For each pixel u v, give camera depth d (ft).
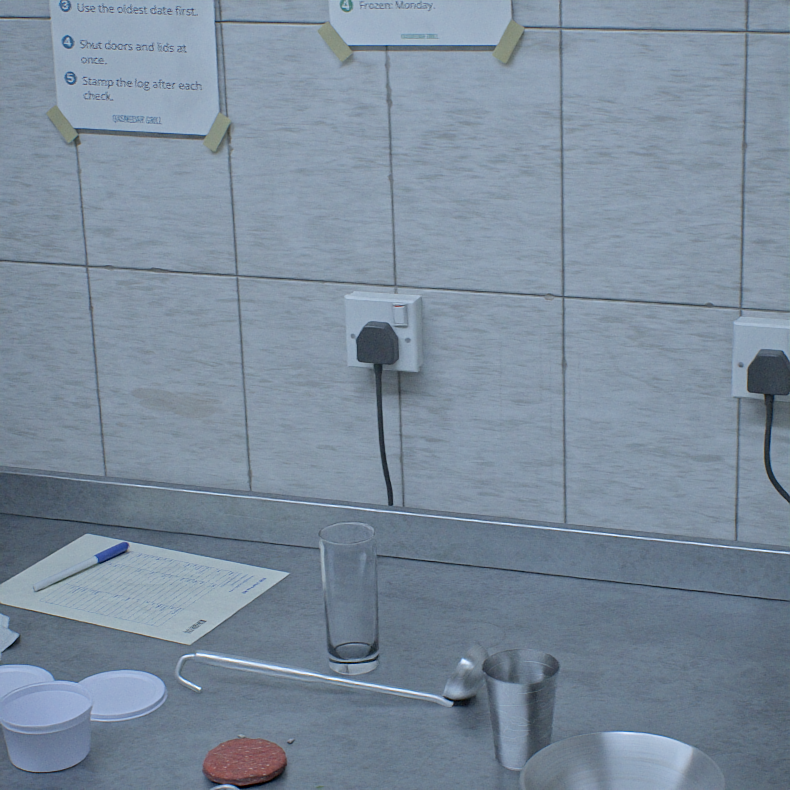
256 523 8.149
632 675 6.962
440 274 7.623
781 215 7.108
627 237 7.326
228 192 7.814
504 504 7.842
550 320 7.531
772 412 7.208
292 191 7.721
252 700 6.887
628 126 7.192
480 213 7.489
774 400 7.239
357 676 7.028
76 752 6.491
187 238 7.940
